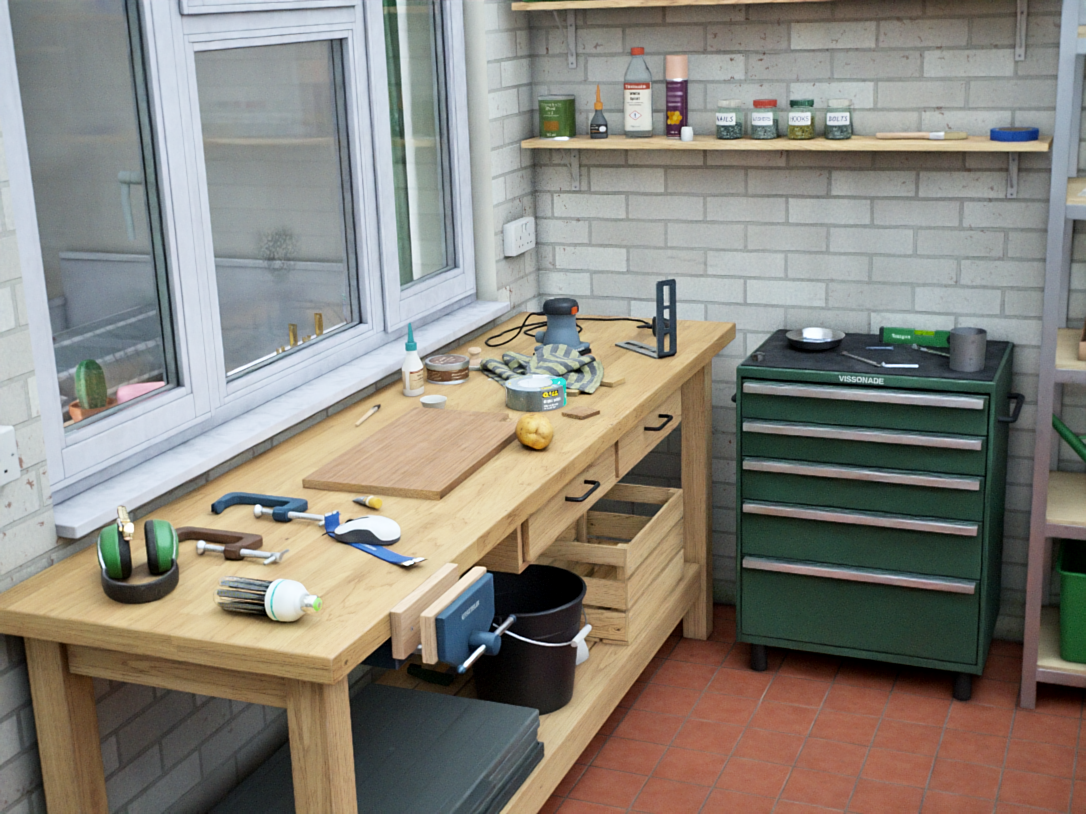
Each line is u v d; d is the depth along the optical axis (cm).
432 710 307.9
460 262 394.2
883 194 388.2
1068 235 373.2
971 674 374.3
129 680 232.5
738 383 372.1
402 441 298.7
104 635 222.3
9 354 233.0
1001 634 407.9
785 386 366.0
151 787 275.7
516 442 301.4
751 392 368.8
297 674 210.5
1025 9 363.2
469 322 380.9
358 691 347.7
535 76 415.6
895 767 345.3
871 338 392.8
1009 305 383.7
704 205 407.1
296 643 212.4
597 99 400.3
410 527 256.2
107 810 248.7
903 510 365.0
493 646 227.5
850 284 397.8
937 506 361.5
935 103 377.4
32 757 245.0
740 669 396.1
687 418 398.3
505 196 405.4
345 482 275.1
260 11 300.7
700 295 414.5
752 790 337.5
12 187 237.8
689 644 411.9
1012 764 345.1
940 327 391.8
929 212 385.1
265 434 295.1
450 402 332.1
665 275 416.8
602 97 409.9
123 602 228.1
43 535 243.2
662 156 407.9
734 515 428.4
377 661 227.7
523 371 349.9
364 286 350.0
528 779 301.0
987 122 373.9
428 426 308.2
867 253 393.9
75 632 224.3
